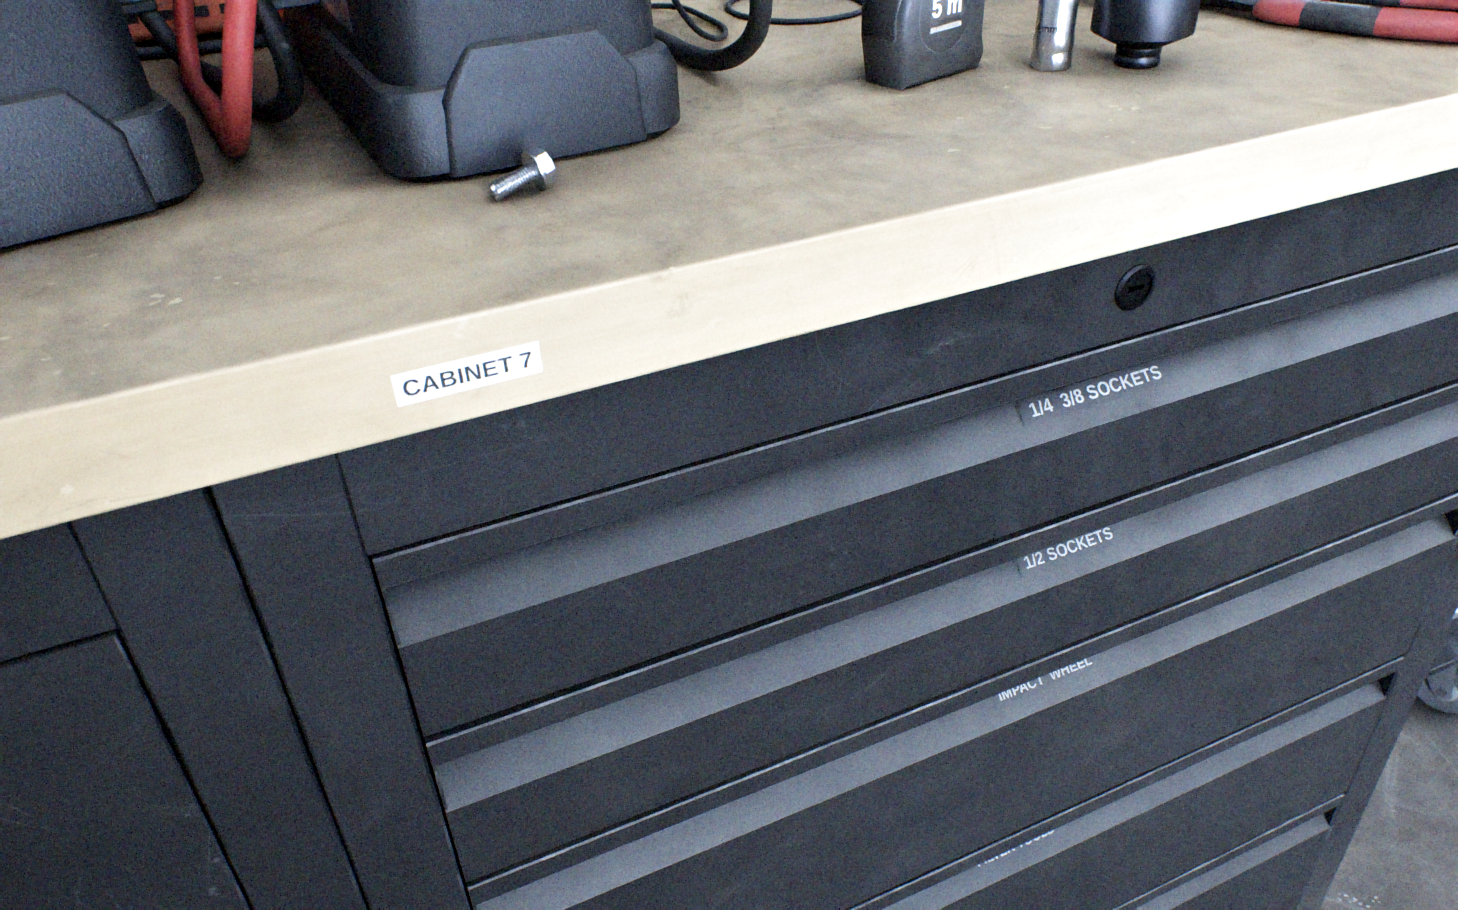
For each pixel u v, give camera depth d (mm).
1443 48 568
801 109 524
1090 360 512
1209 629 697
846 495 493
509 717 471
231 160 495
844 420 469
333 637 411
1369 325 602
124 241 417
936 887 727
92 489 329
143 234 422
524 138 459
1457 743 1339
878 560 520
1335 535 695
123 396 319
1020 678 624
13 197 404
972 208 416
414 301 361
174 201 445
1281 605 716
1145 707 704
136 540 358
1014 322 478
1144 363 555
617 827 541
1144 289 501
